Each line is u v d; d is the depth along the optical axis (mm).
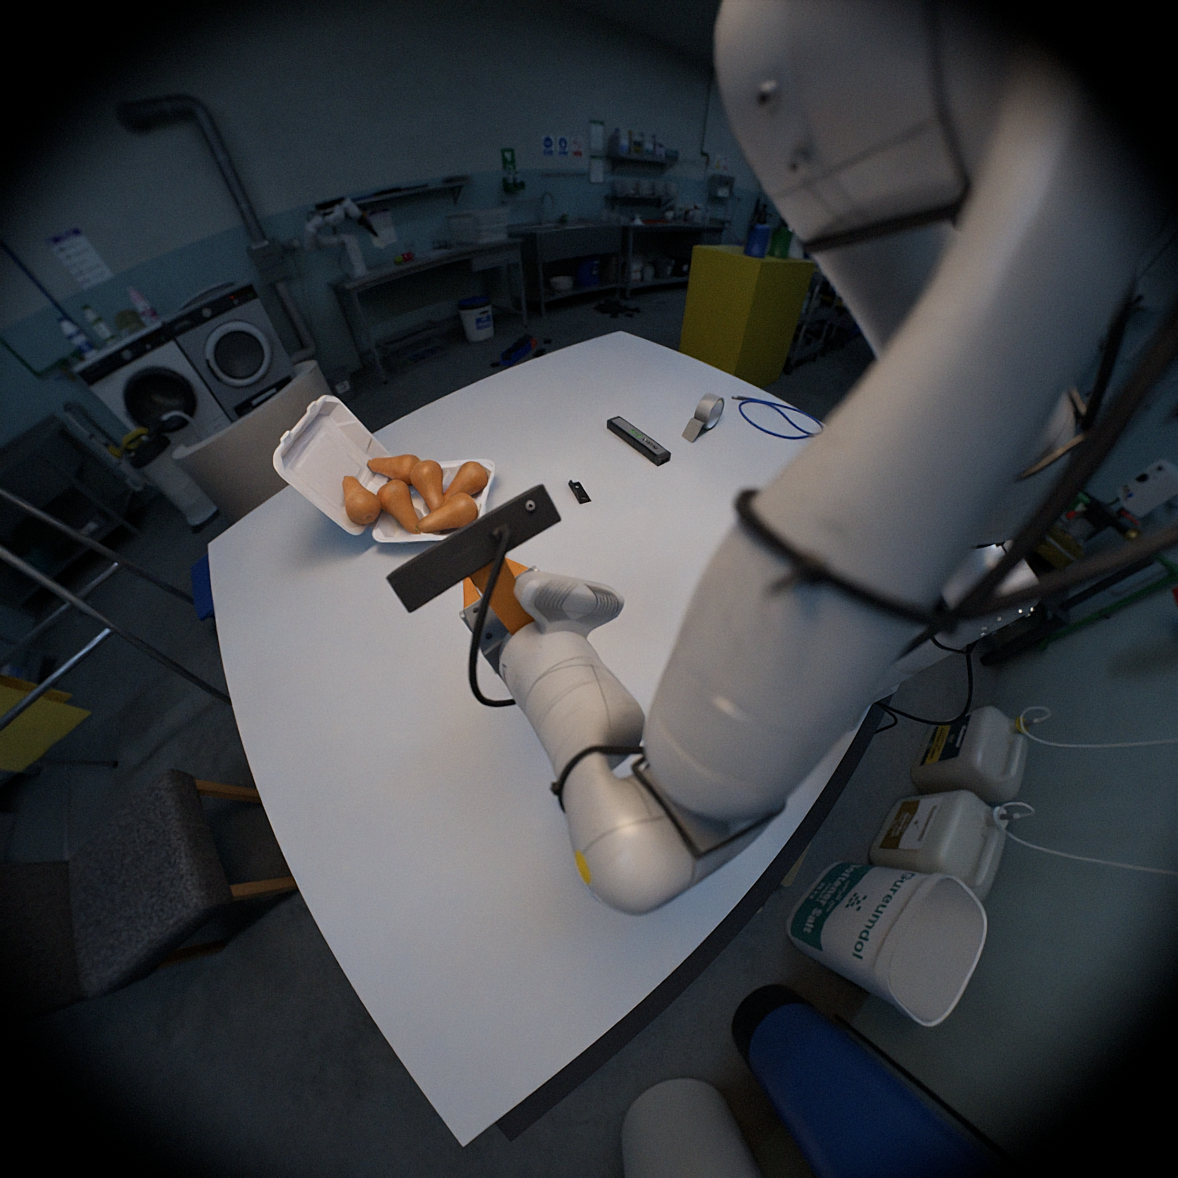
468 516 653
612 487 752
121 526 1932
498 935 350
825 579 70
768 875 381
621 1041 277
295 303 2056
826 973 715
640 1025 288
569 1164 468
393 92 1416
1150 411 853
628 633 576
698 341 2043
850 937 570
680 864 136
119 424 1638
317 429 578
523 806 443
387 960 321
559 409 924
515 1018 292
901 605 64
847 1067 367
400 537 638
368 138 1563
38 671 1125
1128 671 585
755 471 786
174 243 1279
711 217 4037
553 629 273
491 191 2402
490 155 2134
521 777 463
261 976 685
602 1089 584
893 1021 537
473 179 2230
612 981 319
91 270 1051
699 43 1866
